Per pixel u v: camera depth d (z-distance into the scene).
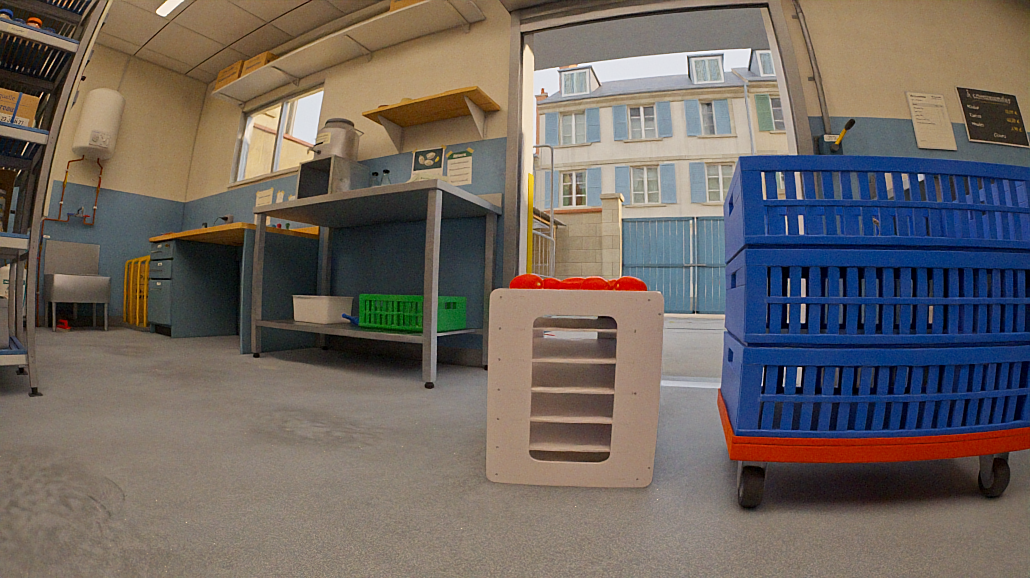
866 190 0.552
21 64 0.829
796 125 1.563
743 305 0.648
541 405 0.883
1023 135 1.094
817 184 1.579
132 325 2.784
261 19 2.654
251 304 2.189
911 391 0.507
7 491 0.359
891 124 1.429
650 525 0.594
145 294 2.725
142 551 0.379
